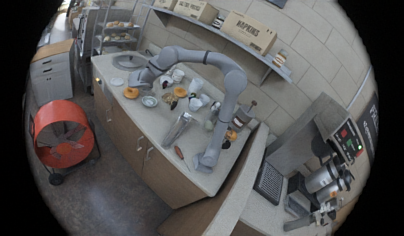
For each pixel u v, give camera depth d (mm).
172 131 644
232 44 912
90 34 1037
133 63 1000
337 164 474
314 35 543
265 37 567
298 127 696
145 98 781
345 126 296
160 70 416
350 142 282
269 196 631
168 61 387
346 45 391
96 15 903
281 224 520
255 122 1033
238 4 737
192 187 652
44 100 924
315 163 831
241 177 526
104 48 1203
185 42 1115
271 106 932
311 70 663
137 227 821
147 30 1295
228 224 347
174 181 736
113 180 1047
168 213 1065
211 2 828
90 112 1412
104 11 952
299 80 743
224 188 596
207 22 814
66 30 2637
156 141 625
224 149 785
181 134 728
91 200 768
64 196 585
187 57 380
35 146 373
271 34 542
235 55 936
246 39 626
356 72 407
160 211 1048
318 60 602
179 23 1061
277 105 902
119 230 709
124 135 914
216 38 956
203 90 1190
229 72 375
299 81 745
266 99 936
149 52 1237
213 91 1140
